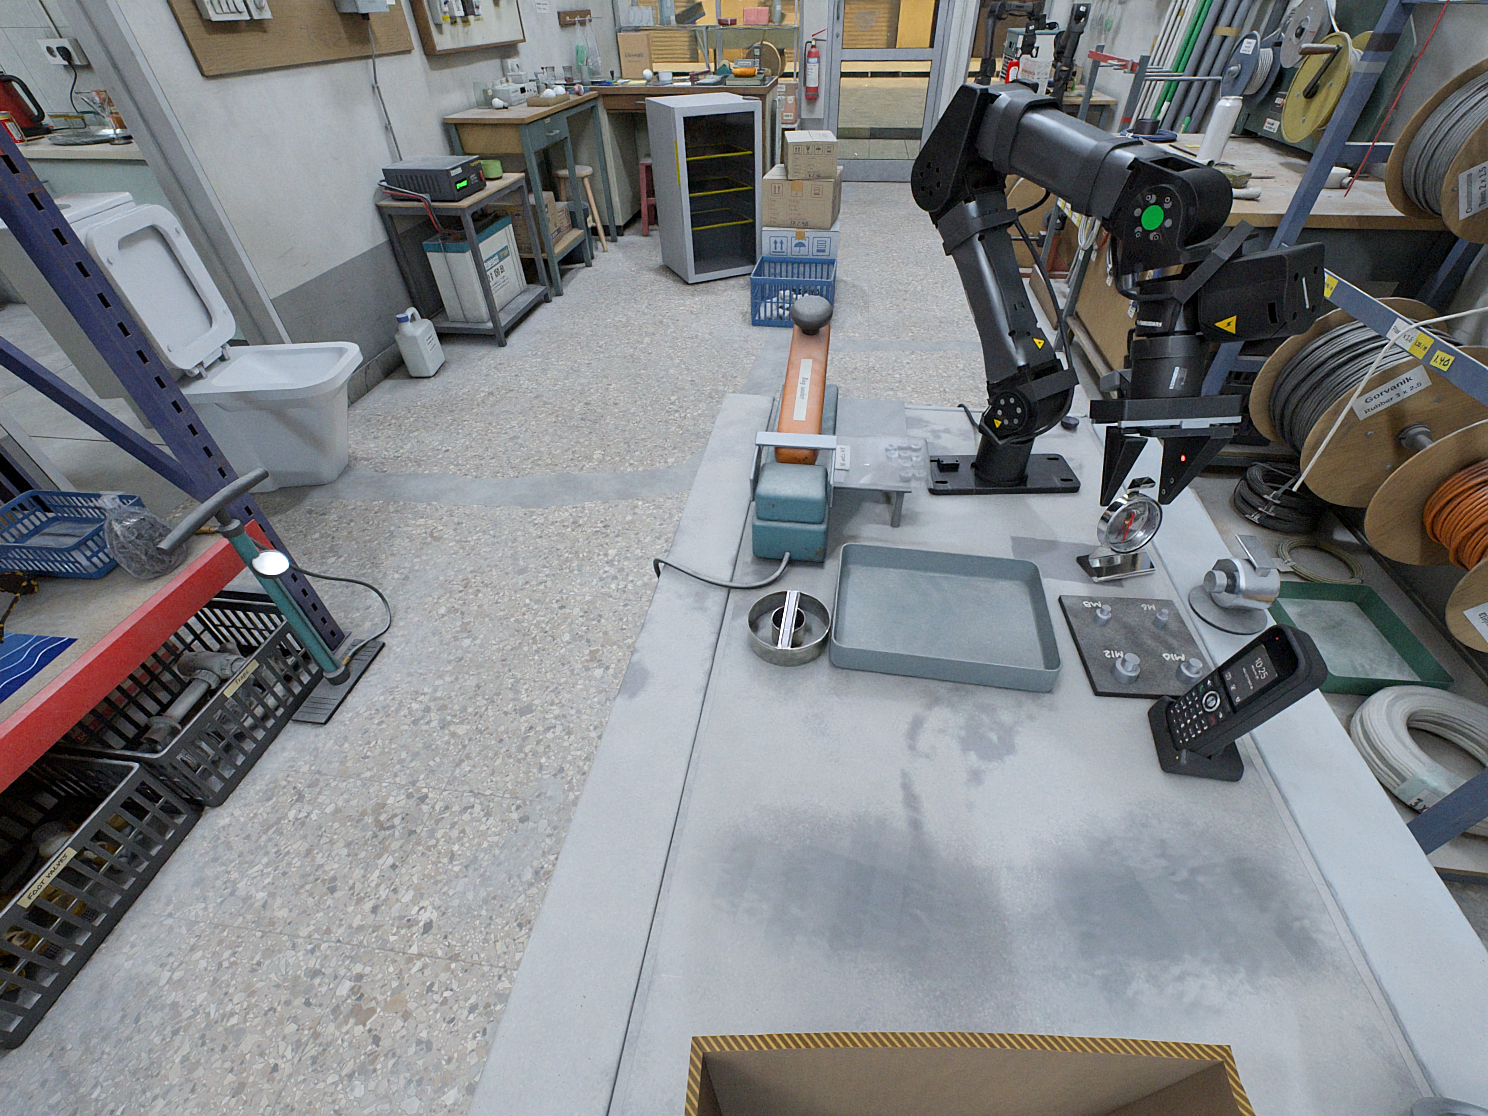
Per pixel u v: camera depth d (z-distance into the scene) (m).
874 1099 0.286
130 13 1.755
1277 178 1.836
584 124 4.016
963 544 0.716
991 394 0.737
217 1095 0.982
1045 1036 0.226
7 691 1.047
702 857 0.460
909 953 0.412
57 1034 1.043
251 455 2.101
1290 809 0.477
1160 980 0.399
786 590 0.664
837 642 0.607
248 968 1.111
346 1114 0.964
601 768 0.507
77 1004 1.074
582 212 3.779
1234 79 2.199
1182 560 0.682
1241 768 0.493
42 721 1.032
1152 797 0.489
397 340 2.712
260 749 1.418
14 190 0.951
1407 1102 0.354
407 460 2.330
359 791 1.357
